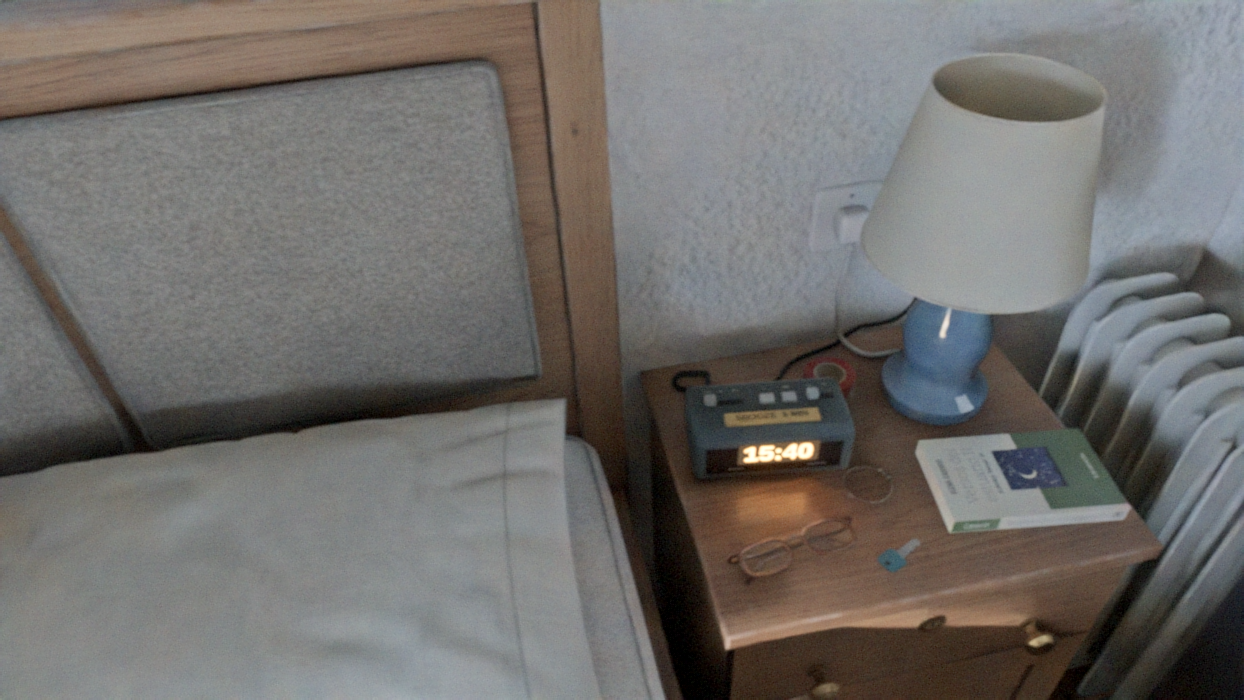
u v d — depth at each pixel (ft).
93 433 2.817
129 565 2.245
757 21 2.680
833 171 3.113
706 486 2.994
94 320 2.543
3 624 2.133
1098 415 3.483
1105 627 3.816
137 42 2.095
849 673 2.952
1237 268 3.665
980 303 2.565
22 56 2.061
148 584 2.198
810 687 2.812
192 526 2.367
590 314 2.985
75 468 2.636
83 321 2.550
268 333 2.703
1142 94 3.179
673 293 3.329
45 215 2.299
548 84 2.410
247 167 2.332
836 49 2.799
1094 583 2.877
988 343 2.973
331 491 2.423
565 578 2.326
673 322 3.428
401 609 2.123
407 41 2.279
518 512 2.419
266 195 2.390
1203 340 3.312
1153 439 3.168
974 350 2.953
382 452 2.549
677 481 3.019
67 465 2.686
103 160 2.239
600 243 2.799
